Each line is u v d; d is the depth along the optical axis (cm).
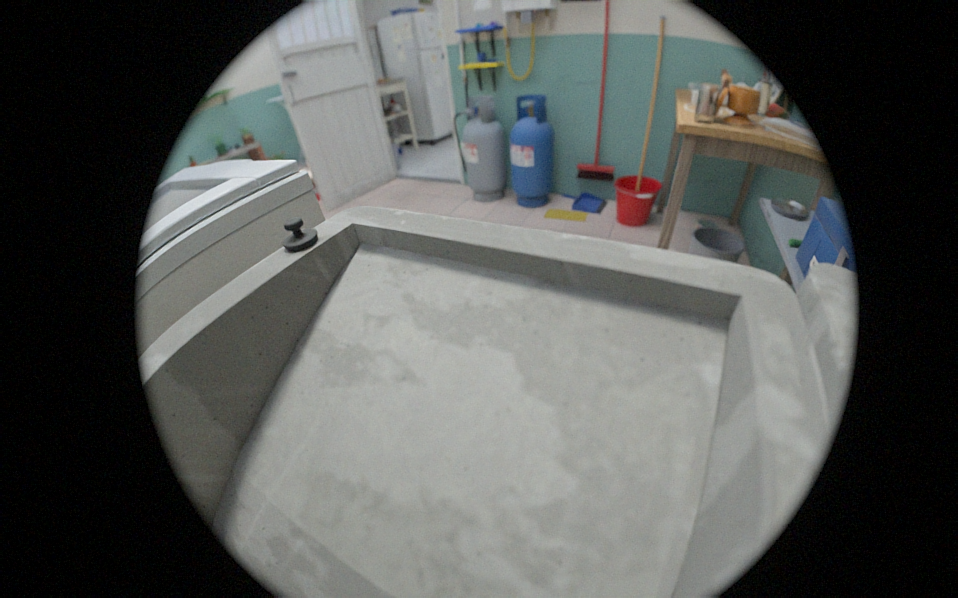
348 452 25.6
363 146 274.0
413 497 22.8
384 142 289.2
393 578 20.4
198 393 23.7
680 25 150.4
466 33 203.3
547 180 223.6
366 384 28.2
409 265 33.5
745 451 14.9
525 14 170.1
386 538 21.8
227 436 26.8
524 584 18.7
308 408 28.5
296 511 24.2
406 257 34.1
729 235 139.4
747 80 152.0
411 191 284.4
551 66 196.8
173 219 33.2
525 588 18.5
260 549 23.2
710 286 22.4
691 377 22.0
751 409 15.6
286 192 45.2
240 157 352.2
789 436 13.4
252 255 42.8
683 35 153.5
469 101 217.9
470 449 23.5
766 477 12.2
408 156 381.4
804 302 19.8
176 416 21.9
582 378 23.9
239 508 25.4
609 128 206.9
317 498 24.4
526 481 21.6
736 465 15.3
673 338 23.6
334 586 20.8
